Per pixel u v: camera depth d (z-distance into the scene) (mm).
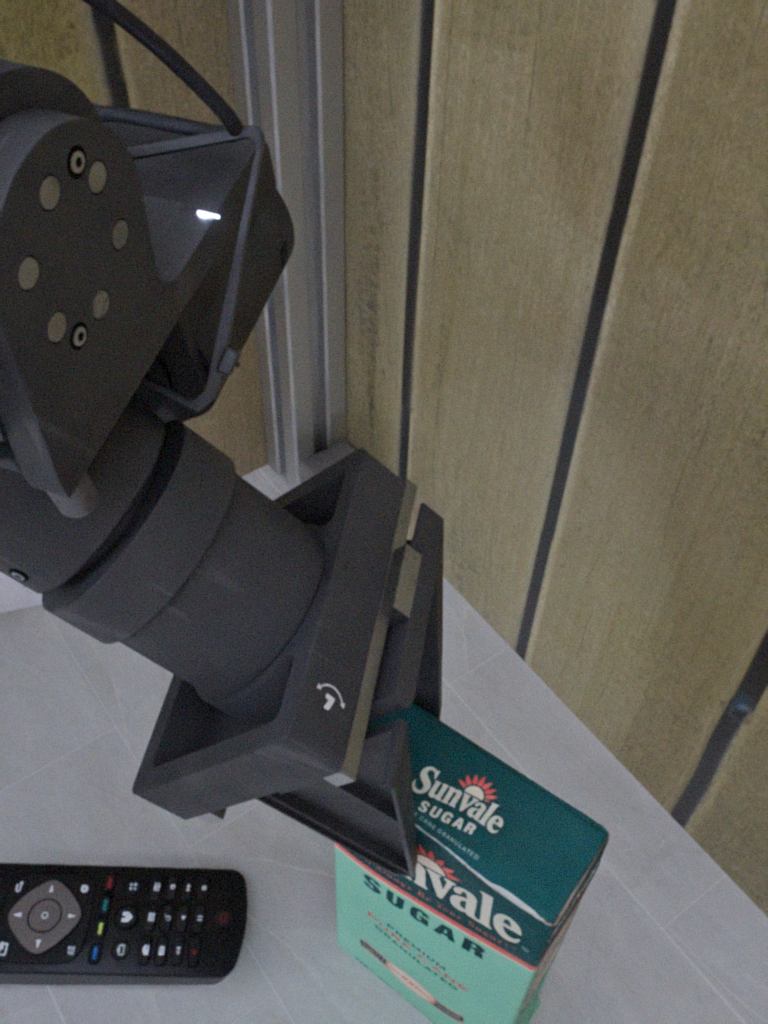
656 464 410
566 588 509
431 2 403
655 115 334
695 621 433
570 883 317
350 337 588
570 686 549
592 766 538
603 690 522
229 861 498
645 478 420
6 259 163
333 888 490
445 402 529
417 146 452
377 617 277
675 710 475
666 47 319
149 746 292
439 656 346
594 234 382
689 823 508
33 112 170
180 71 227
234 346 274
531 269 423
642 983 464
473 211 439
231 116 239
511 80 384
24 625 590
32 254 169
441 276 481
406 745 272
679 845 509
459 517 572
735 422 364
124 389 211
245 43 463
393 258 510
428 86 427
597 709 536
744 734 439
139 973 442
